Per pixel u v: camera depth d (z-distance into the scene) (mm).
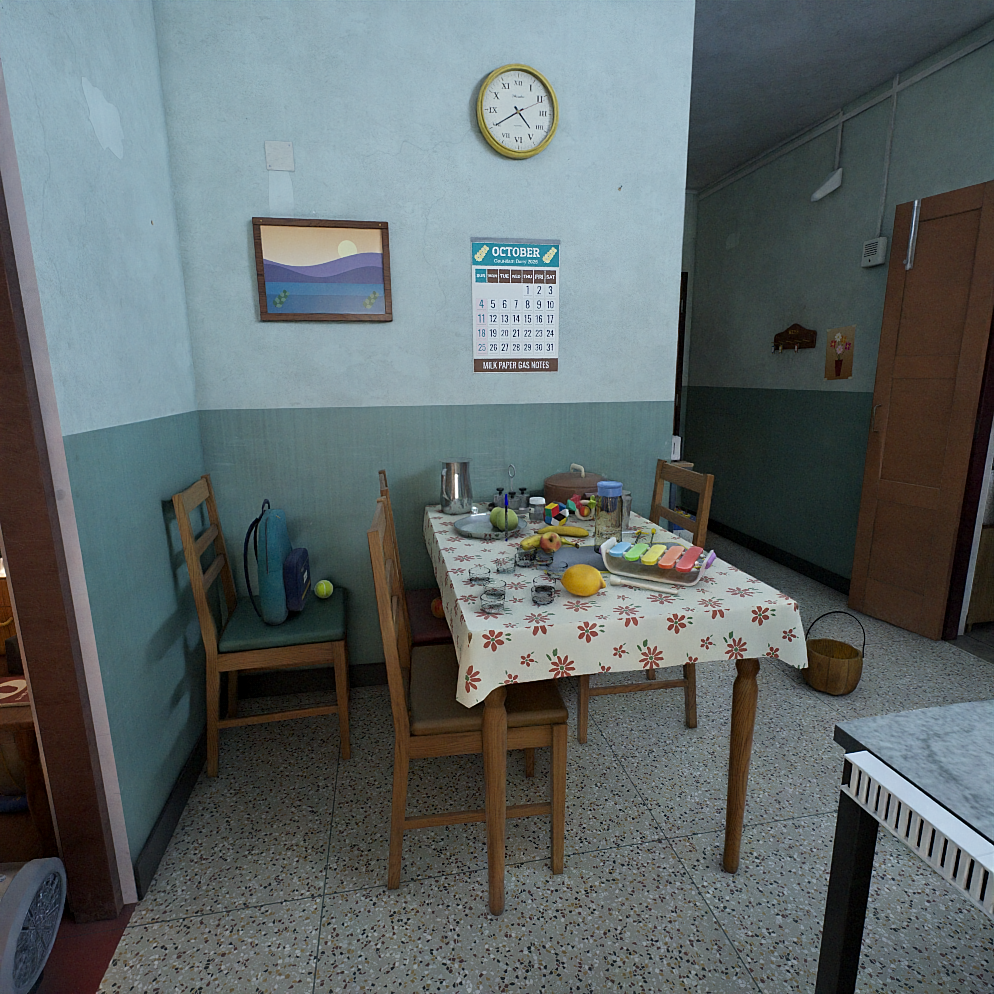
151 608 1634
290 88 1988
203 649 2062
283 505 2260
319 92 2006
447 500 2174
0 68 1082
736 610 1296
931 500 2764
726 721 2192
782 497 3927
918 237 2721
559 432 2406
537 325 2298
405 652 1737
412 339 2225
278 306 2103
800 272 3659
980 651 2715
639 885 1496
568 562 1614
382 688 2446
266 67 1963
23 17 1158
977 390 2559
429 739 1416
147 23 1821
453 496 2164
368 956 1320
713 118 3407
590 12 2112
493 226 2198
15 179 1120
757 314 4093
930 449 2755
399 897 1468
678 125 2249
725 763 1958
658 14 2156
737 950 1326
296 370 2171
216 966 1301
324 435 2236
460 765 1961
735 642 1304
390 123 2065
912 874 1520
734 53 2712
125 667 1458
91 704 1344
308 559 2134
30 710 1399
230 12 1914
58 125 1268
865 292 3180
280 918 1415
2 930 1071
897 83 2915
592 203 2247
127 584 1492
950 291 2620
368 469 2293
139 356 1636
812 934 1361
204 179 1994
